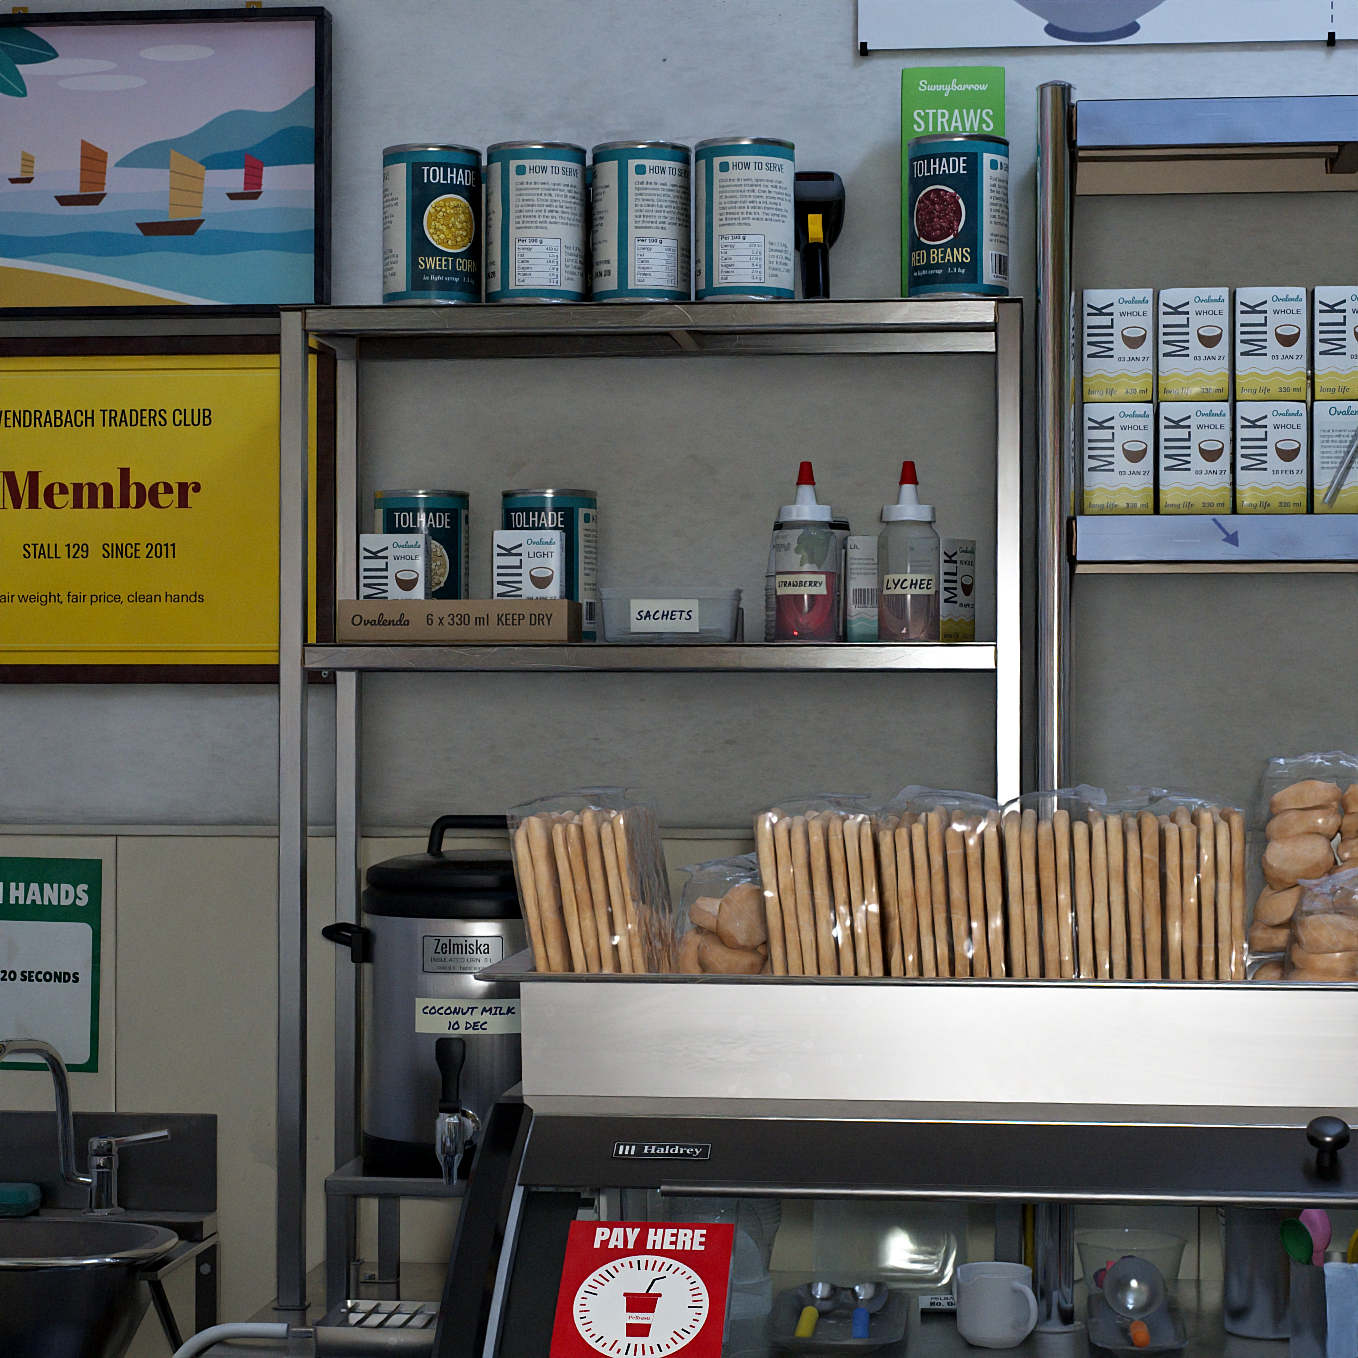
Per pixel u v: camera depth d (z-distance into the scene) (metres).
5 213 3.542
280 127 3.508
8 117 3.542
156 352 3.518
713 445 3.469
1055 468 3.110
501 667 3.190
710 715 3.467
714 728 3.467
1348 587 3.392
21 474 3.547
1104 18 3.417
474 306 3.197
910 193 3.199
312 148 3.503
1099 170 3.407
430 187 3.222
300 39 3.506
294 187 3.505
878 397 3.449
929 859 1.748
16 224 3.540
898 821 1.800
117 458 3.534
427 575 3.302
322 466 3.497
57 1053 3.464
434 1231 3.490
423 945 3.121
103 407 3.537
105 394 3.536
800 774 3.456
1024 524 3.431
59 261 3.534
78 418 3.540
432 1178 3.102
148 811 3.536
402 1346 2.960
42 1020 3.539
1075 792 1.736
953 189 3.161
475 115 3.501
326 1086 3.504
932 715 3.441
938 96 3.334
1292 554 3.084
